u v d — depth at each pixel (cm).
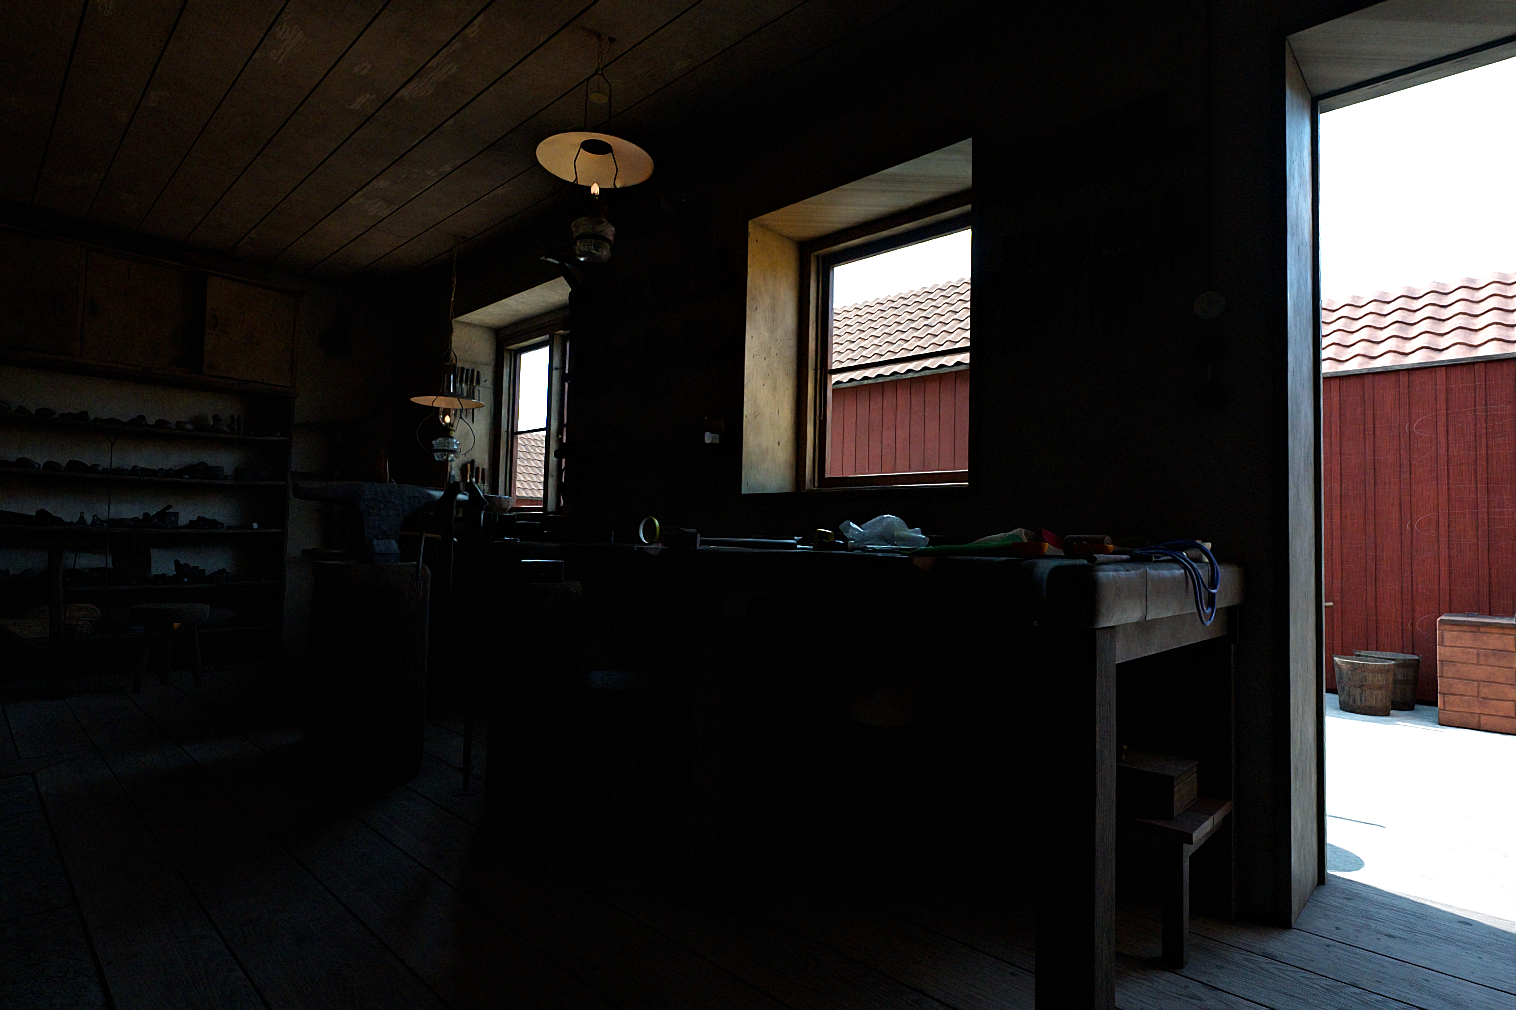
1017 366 223.3
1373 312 722.1
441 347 490.3
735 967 150.0
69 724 318.3
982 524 228.3
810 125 283.5
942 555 170.4
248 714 343.5
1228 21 190.2
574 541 256.8
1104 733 117.3
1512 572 412.6
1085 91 213.8
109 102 299.3
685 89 280.8
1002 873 196.4
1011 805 217.7
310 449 501.2
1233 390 185.2
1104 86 210.3
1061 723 118.1
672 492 314.5
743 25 245.2
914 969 150.9
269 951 151.5
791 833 219.6
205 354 434.4
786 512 281.7
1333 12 174.5
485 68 271.2
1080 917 114.7
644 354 336.3
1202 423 189.5
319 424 502.5
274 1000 135.8
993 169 231.8
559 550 247.6
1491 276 700.0
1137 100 201.4
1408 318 691.5
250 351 453.1
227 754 282.3
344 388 516.5
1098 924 114.5
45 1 242.1
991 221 231.4
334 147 329.9
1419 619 437.5
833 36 249.4
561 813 212.2
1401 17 173.1
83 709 345.1
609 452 335.8
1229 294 186.9
